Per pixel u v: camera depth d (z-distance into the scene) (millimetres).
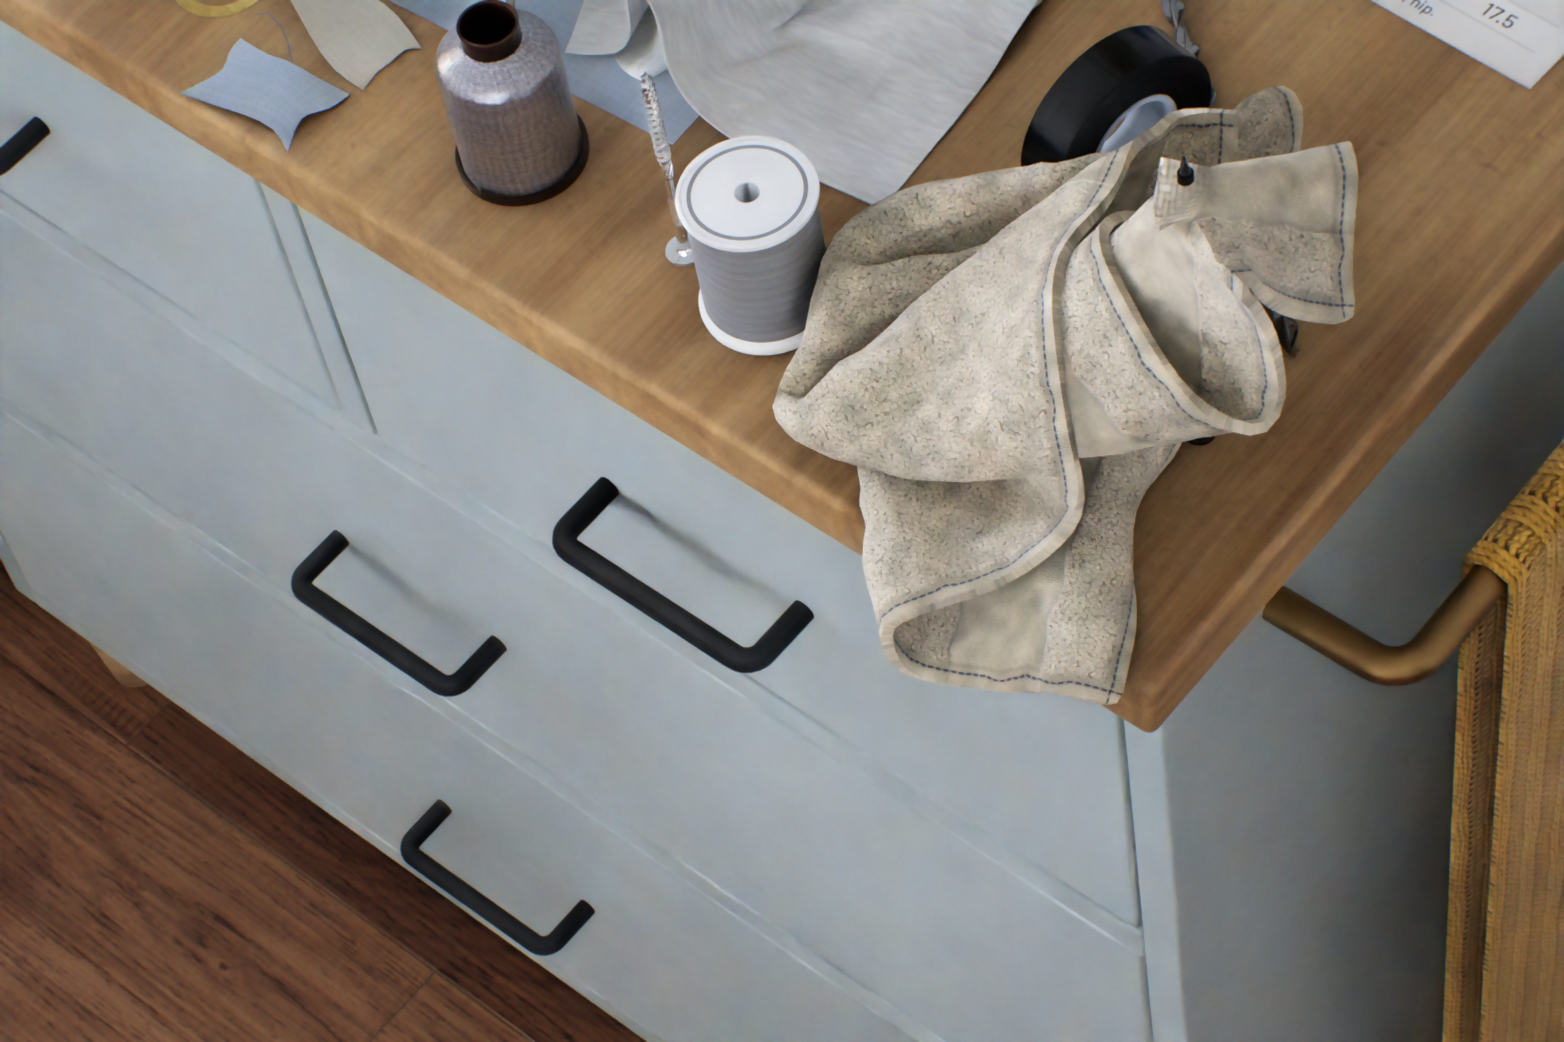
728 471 1370
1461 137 1384
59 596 2224
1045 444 1260
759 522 1439
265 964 2234
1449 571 1493
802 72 1430
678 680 1623
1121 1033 1569
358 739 2017
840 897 1682
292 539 1845
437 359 1543
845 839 1625
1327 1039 1685
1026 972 1593
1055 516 1282
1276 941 1555
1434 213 1366
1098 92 1324
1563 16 1408
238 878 2269
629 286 1393
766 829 1684
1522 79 1394
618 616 1617
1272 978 1576
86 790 2317
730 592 1510
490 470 1594
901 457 1293
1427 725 1570
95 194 1679
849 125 1421
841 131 1420
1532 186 1367
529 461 1556
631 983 2001
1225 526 1303
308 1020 2210
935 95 1424
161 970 2240
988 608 1295
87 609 2203
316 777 2129
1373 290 1350
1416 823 1628
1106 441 1255
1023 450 1265
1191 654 1280
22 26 1529
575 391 1469
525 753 1844
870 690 1485
